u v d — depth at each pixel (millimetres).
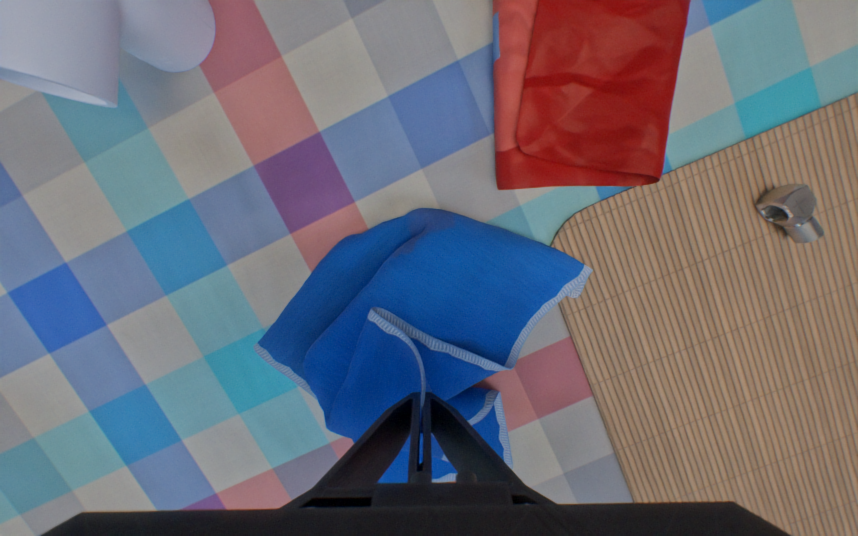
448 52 143
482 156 149
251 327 162
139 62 143
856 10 140
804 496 172
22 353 164
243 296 159
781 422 166
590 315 158
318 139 148
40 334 162
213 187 151
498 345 157
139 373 165
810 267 154
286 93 145
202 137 148
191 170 150
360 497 77
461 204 152
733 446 168
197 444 171
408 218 146
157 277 158
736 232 152
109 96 107
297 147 149
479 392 153
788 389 163
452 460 108
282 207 153
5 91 145
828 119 144
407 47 142
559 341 163
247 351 163
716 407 165
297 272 157
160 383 166
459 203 152
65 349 163
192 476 174
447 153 149
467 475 55
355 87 145
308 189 151
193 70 144
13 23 87
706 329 159
